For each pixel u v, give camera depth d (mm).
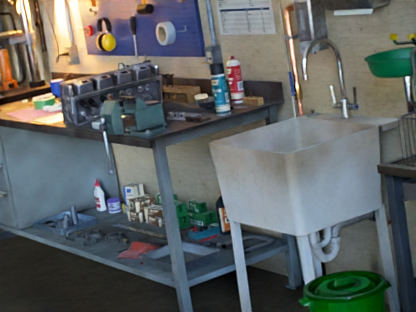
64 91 5417
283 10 5056
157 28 5845
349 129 4652
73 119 5415
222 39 5514
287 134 4922
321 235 5225
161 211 5990
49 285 6022
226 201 4702
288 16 4976
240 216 4646
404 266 3788
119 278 5945
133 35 6181
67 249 5909
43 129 5663
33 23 7264
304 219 4326
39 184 6460
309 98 5053
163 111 5433
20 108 6361
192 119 4998
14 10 7460
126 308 5447
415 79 3549
